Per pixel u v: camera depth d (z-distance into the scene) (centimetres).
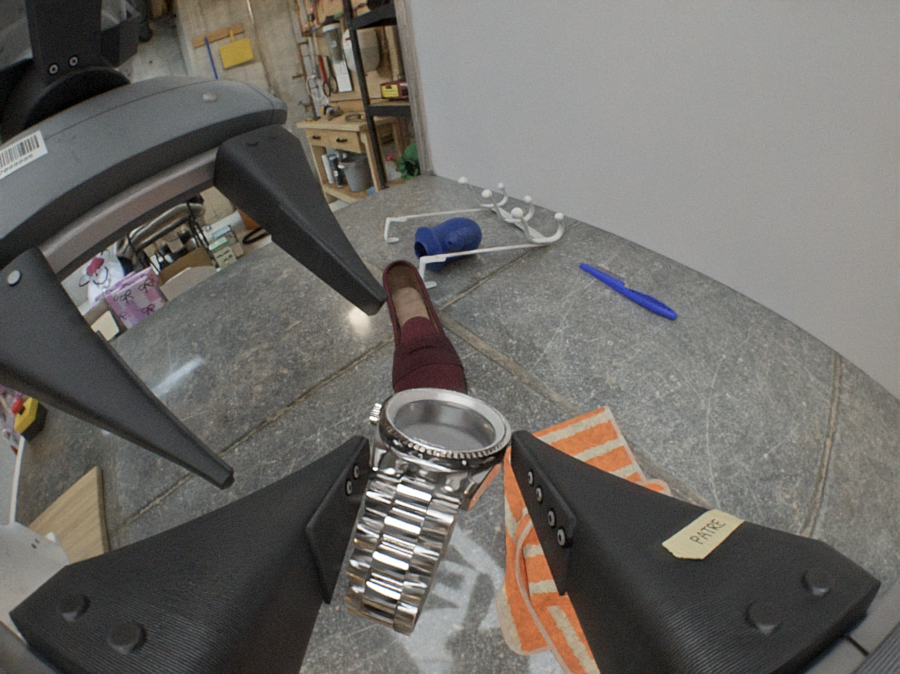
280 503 5.1
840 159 24.3
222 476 6.3
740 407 34.2
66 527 27.1
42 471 34.8
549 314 49.0
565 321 47.6
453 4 55.0
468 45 60.2
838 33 14.3
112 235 8.0
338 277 11.0
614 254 58.4
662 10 31.4
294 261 68.8
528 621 23.3
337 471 6.8
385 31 150.5
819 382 33.7
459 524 30.3
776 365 37.2
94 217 6.4
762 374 36.7
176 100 8.2
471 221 57.5
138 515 31.2
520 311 50.0
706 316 45.3
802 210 33.0
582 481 5.9
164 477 35.3
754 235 41.4
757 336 41.3
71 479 34.2
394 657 22.2
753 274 44.6
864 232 25.7
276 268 67.9
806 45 19.2
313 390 43.6
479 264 59.6
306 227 10.3
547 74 52.9
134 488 34.0
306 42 216.2
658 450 32.6
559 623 22.7
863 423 27.5
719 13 25.7
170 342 55.1
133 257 184.6
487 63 60.2
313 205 10.7
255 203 10.4
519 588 24.8
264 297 60.7
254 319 56.2
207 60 190.1
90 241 6.7
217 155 9.6
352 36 111.5
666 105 41.2
